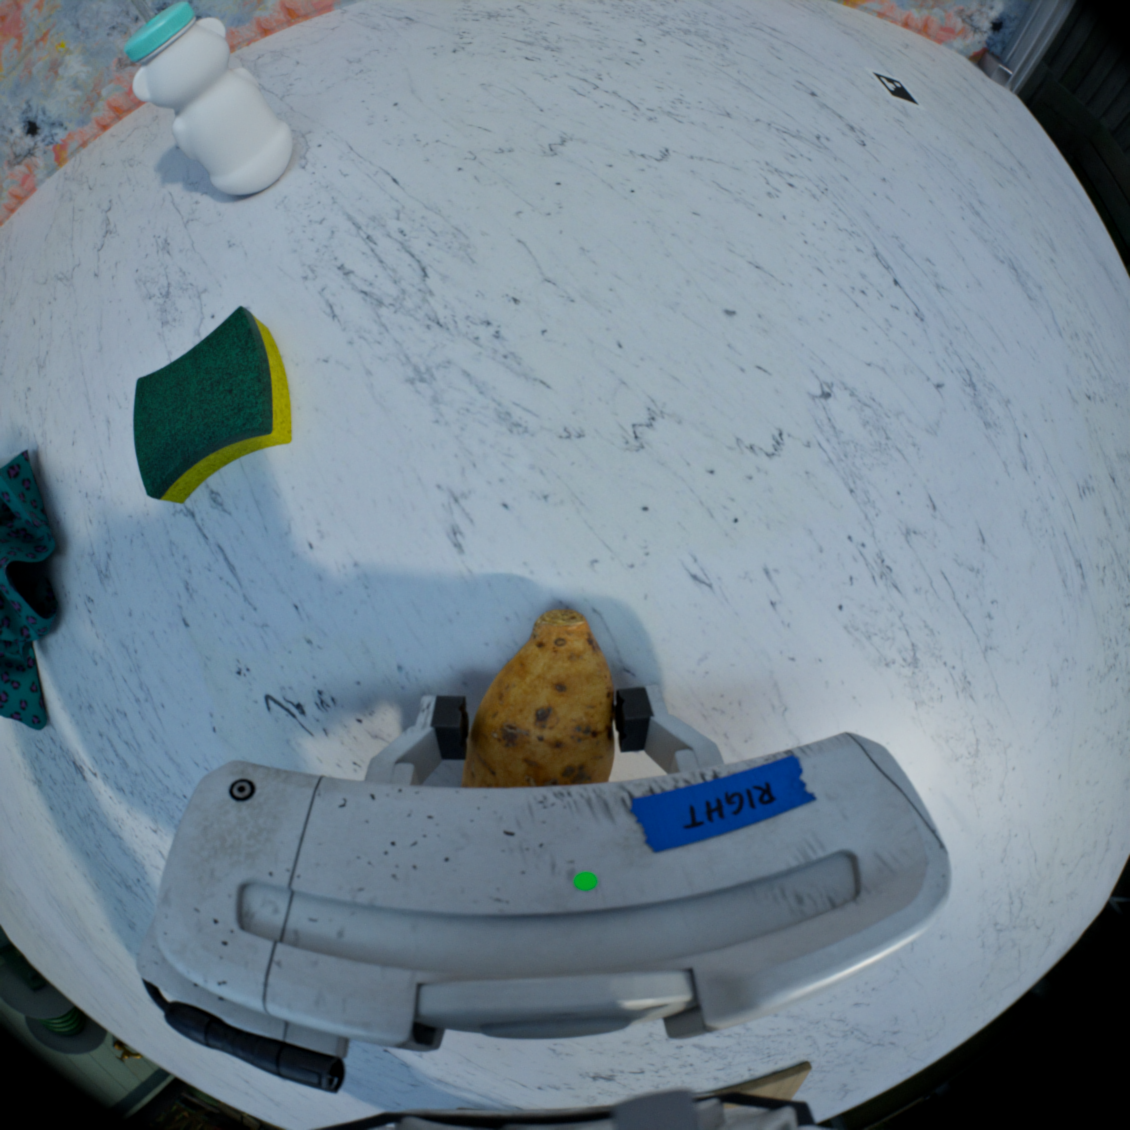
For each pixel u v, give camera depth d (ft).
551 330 0.685
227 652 0.651
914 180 0.680
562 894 0.247
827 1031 0.342
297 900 0.232
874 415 0.612
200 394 0.634
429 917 0.234
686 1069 0.379
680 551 0.613
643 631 0.600
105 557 0.709
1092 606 0.459
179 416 0.632
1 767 0.658
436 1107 0.382
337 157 0.810
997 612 0.520
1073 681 0.439
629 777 0.564
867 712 0.534
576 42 0.825
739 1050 0.377
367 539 0.659
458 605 0.630
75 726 0.655
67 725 0.658
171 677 0.653
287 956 0.178
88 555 0.716
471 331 0.698
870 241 0.663
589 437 0.652
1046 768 0.410
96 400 0.780
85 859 0.589
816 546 0.592
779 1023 0.387
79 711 0.660
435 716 0.470
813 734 0.541
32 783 0.640
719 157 0.721
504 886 0.256
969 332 0.611
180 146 0.606
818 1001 0.388
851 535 0.587
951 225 0.652
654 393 0.654
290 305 0.746
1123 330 0.527
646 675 0.589
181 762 0.623
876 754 0.298
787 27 0.811
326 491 0.678
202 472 0.679
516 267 0.710
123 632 0.678
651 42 0.809
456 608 0.630
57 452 0.776
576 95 0.781
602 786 0.345
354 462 0.680
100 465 0.747
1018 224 0.634
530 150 0.757
